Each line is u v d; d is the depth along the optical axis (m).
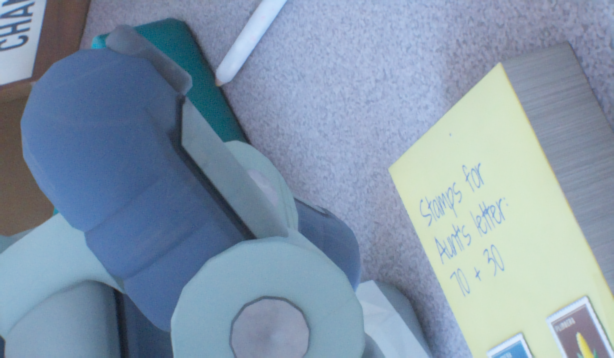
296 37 0.609
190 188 0.107
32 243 0.127
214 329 0.107
